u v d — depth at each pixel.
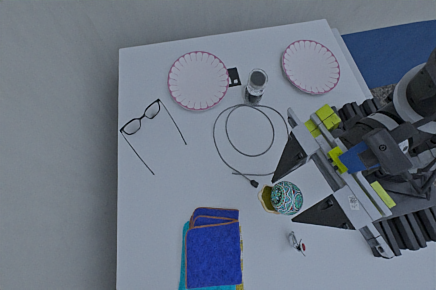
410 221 0.455
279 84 0.630
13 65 0.363
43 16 0.462
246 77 0.635
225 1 0.750
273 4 0.807
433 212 0.465
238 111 0.588
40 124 0.403
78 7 0.627
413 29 1.163
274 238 0.467
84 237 0.485
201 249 0.421
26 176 0.355
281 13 0.853
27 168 0.359
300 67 0.649
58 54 0.494
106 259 0.566
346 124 0.255
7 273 0.295
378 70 1.477
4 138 0.325
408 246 0.445
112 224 0.629
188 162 0.526
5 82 0.342
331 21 0.959
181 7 0.730
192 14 0.763
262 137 0.561
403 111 0.197
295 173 0.526
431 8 1.043
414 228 0.449
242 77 0.634
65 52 0.523
